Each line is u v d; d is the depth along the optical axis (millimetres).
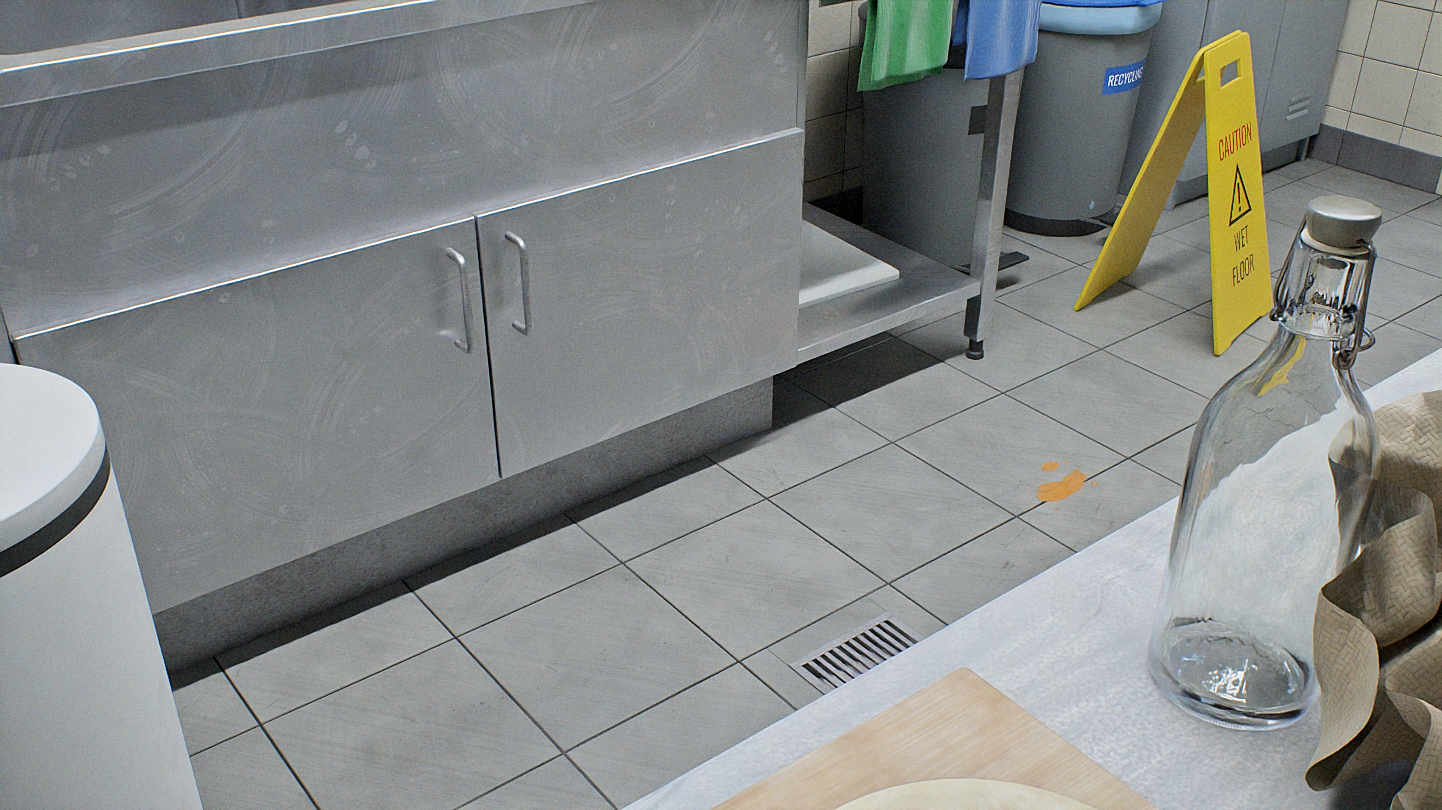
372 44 1699
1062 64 3099
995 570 2167
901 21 2125
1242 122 2760
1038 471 2418
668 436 2383
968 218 3005
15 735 1167
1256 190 2848
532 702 1902
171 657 1938
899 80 2215
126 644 1262
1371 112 3647
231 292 1692
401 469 1962
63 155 1526
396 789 1761
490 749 1823
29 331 1567
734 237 2186
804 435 2521
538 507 2260
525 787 1764
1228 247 2768
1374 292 3059
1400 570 531
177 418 1715
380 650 1996
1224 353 2805
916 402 2628
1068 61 3091
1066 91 3129
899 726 566
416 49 1738
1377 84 3611
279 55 1610
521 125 1880
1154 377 2716
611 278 2061
